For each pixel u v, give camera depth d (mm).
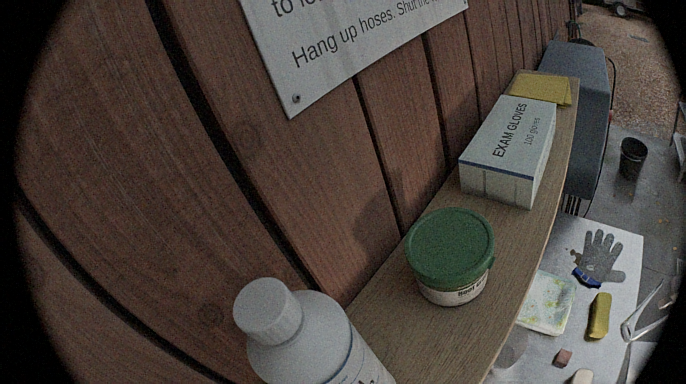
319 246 321
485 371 258
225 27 191
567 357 561
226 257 240
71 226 136
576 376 488
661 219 1392
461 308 328
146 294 187
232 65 206
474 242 309
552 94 591
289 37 231
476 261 290
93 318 150
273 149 253
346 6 265
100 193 151
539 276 765
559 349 608
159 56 163
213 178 218
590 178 915
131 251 175
